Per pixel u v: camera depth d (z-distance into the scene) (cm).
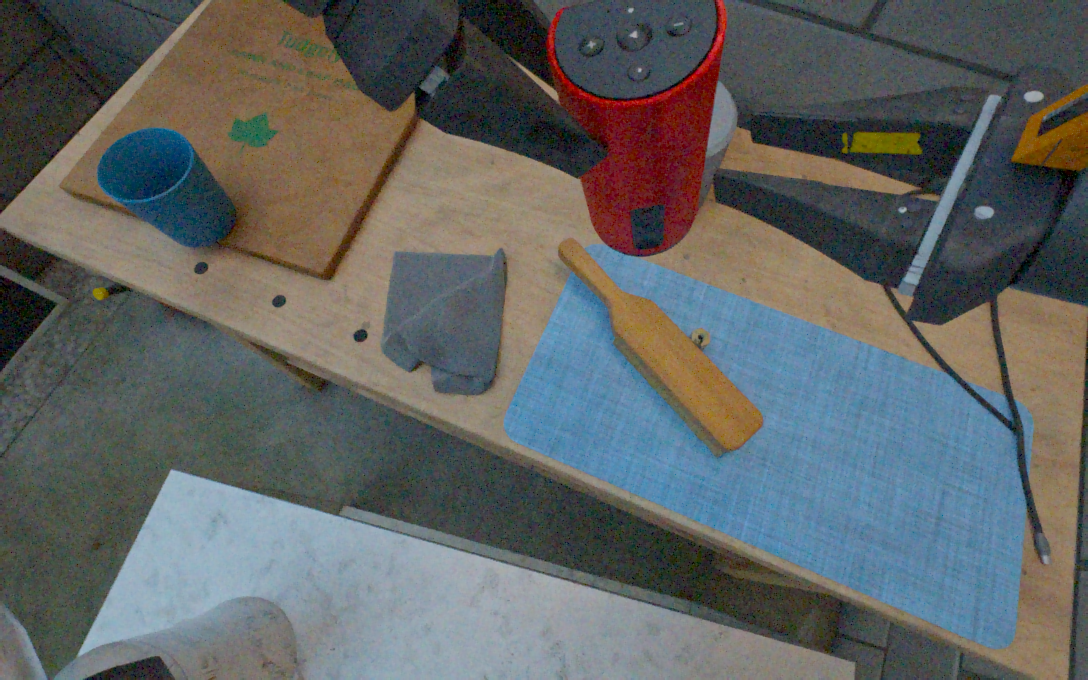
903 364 64.9
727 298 67.6
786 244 70.9
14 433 144.9
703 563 136.3
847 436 61.5
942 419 62.5
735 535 57.4
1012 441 61.7
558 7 76.3
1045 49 57.2
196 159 58.9
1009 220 17.2
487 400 62.4
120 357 153.3
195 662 48.1
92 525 136.9
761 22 66.7
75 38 142.9
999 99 21.5
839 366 64.6
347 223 68.2
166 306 155.7
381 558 67.0
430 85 17.1
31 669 34.7
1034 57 58.3
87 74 153.5
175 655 46.6
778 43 68.1
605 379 63.5
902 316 67.0
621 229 31.5
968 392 63.7
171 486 69.7
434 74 16.7
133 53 136.6
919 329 66.8
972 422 62.4
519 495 141.5
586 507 140.7
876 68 66.0
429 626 64.4
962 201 18.2
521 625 64.6
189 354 154.0
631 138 22.3
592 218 33.8
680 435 61.2
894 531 57.8
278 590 65.5
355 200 69.5
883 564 56.6
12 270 154.7
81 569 133.1
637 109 20.5
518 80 18.5
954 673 93.5
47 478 140.8
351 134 73.4
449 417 61.6
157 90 75.6
